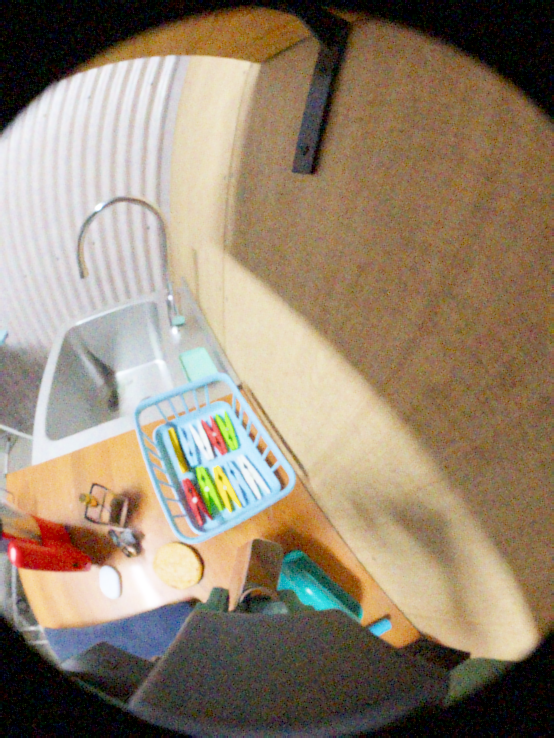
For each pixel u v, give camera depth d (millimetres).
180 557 192
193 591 168
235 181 202
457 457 95
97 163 365
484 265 58
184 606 138
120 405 640
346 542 248
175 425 324
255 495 280
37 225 354
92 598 98
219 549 219
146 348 745
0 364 519
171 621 113
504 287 54
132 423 344
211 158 235
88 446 262
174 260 875
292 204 144
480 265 60
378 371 135
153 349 767
